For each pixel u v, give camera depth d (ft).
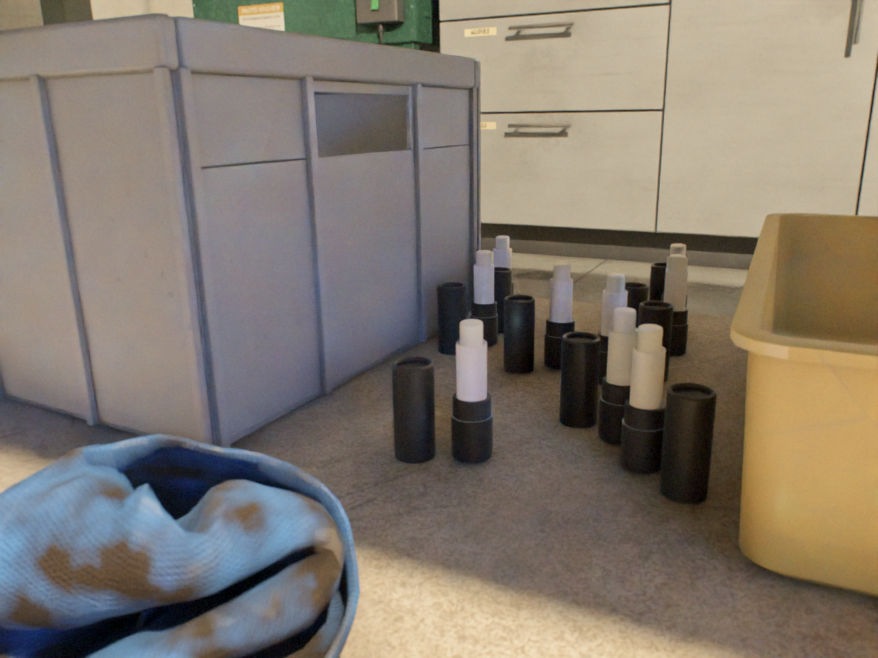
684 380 1.454
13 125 1.155
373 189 1.444
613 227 6.042
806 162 5.293
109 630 0.750
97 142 1.071
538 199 6.268
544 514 0.972
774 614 0.772
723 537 0.914
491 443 1.122
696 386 1.002
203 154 1.049
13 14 8.448
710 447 0.981
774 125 5.324
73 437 1.230
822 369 0.734
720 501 0.999
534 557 0.878
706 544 0.900
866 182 5.159
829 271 1.639
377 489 1.044
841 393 0.733
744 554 0.849
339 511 0.751
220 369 1.112
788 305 1.690
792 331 1.695
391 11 6.372
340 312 1.394
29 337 1.284
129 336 1.150
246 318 1.168
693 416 0.956
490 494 1.026
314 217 1.275
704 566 0.856
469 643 0.736
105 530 0.598
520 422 1.265
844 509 0.767
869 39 4.938
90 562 0.592
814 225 1.632
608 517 0.963
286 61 1.160
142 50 0.965
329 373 1.364
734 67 5.342
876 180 5.129
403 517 0.970
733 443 1.174
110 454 0.700
